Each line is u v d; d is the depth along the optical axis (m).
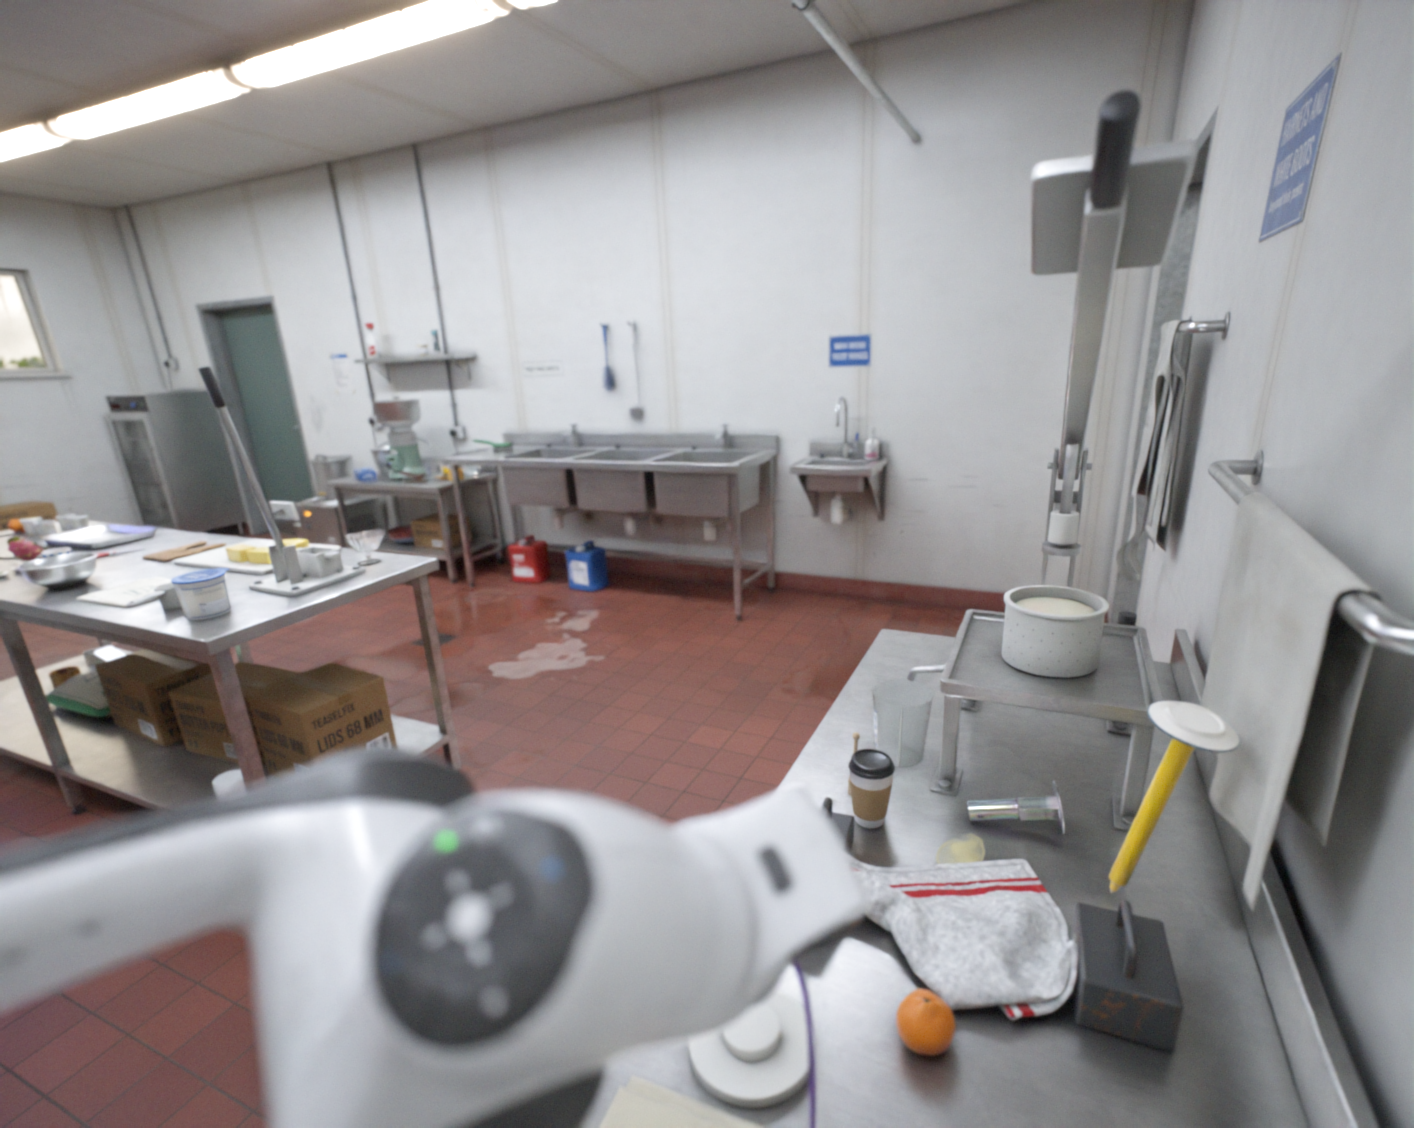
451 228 4.965
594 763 2.825
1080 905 0.832
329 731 2.324
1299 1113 0.668
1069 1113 0.672
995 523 4.005
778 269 4.097
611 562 5.220
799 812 0.340
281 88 3.837
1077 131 3.324
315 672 2.534
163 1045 1.731
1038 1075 0.707
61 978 0.258
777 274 4.108
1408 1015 0.592
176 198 6.050
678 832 0.325
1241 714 0.810
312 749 2.281
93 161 5.042
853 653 3.697
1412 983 0.590
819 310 4.069
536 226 4.678
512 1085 0.226
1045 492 3.846
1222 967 0.816
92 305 6.357
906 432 4.066
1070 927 0.880
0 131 4.320
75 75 3.628
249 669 2.741
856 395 4.124
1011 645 1.176
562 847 0.221
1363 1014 0.661
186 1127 1.543
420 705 3.370
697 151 4.092
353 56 3.208
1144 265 0.735
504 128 4.565
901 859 1.011
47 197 6.008
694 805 2.534
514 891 0.213
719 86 3.936
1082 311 0.778
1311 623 0.648
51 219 6.073
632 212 4.368
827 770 1.233
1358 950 0.680
